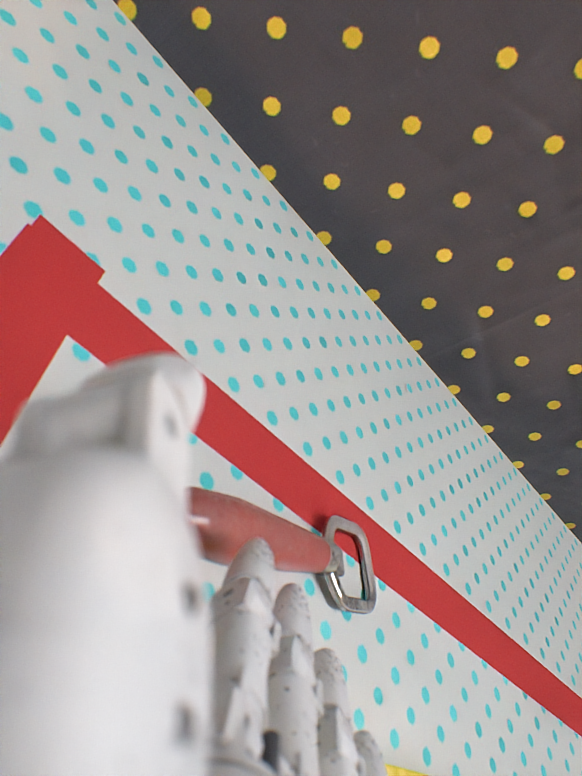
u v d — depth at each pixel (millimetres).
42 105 240
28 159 223
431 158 348
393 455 360
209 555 191
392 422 376
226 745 84
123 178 263
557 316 414
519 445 514
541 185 350
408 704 276
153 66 318
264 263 329
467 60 309
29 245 208
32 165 224
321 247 395
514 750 336
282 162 363
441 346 448
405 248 393
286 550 217
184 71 333
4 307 190
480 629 360
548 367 448
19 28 248
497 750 322
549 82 311
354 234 391
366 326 402
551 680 413
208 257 290
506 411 487
